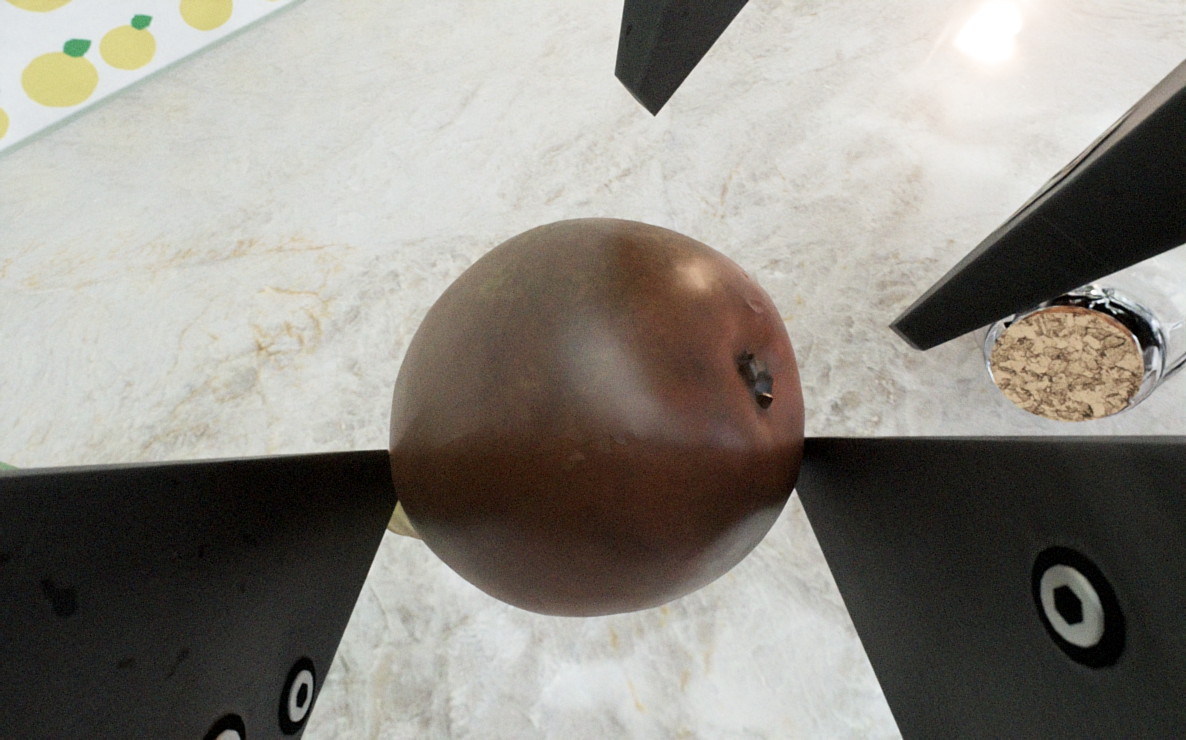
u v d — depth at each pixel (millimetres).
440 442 77
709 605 228
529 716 210
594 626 224
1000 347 222
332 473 82
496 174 344
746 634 223
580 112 370
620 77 92
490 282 84
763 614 226
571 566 75
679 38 89
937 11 424
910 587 66
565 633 223
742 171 344
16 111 344
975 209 329
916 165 346
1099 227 59
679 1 82
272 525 67
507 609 227
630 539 73
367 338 288
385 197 335
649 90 94
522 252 86
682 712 210
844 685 214
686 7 84
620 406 71
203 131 362
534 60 397
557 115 369
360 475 91
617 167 346
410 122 366
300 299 300
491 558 79
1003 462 50
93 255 314
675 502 72
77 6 338
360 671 217
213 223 325
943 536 60
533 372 73
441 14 424
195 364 281
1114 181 56
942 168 345
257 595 64
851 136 359
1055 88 381
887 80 385
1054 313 206
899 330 80
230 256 314
